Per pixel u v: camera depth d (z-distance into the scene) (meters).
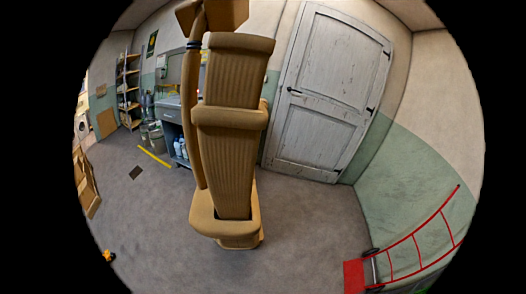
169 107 0.651
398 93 0.859
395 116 1.007
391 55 0.617
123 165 0.662
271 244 0.784
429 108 0.459
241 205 0.327
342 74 0.898
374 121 1.114
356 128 1.147
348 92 0.977
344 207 1.263
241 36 0.116
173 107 0.649
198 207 0.341
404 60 0.603
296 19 0.657
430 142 0.468
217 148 0.203
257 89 0.175
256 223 0.372
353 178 1.586
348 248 0.780
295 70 0.945
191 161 0.329
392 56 0.650
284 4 0.579
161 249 0.368
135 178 0.690
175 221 0.648
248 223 0.362
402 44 0.488
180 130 1.114
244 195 0.300
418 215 0.411
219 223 0.327
